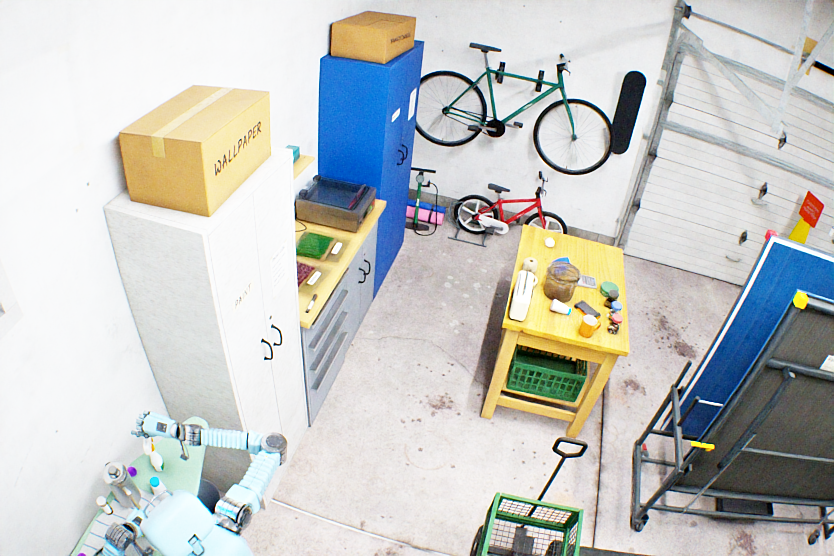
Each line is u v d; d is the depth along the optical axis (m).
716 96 3.786
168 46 1.674
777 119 1.714
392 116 3.272
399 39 3.102
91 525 1.523
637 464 2.845
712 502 2.763
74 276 1.499
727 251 4.542
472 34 4.182
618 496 2.827
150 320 1.847
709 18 3.402
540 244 3.334
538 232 3.445
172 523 1.099
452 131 4.753
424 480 2.866
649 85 3.988
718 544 2.508
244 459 2.273
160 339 1.899
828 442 1.972
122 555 1.196
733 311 2.188
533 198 4.550
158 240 1.575
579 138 4.453
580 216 4.882
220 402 2.025
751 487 2.290
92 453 1.701
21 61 1.042
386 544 2.517
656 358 3.809
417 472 2.906
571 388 3.200
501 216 4.721
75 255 1.486
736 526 2.600
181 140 1.425
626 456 3.069
